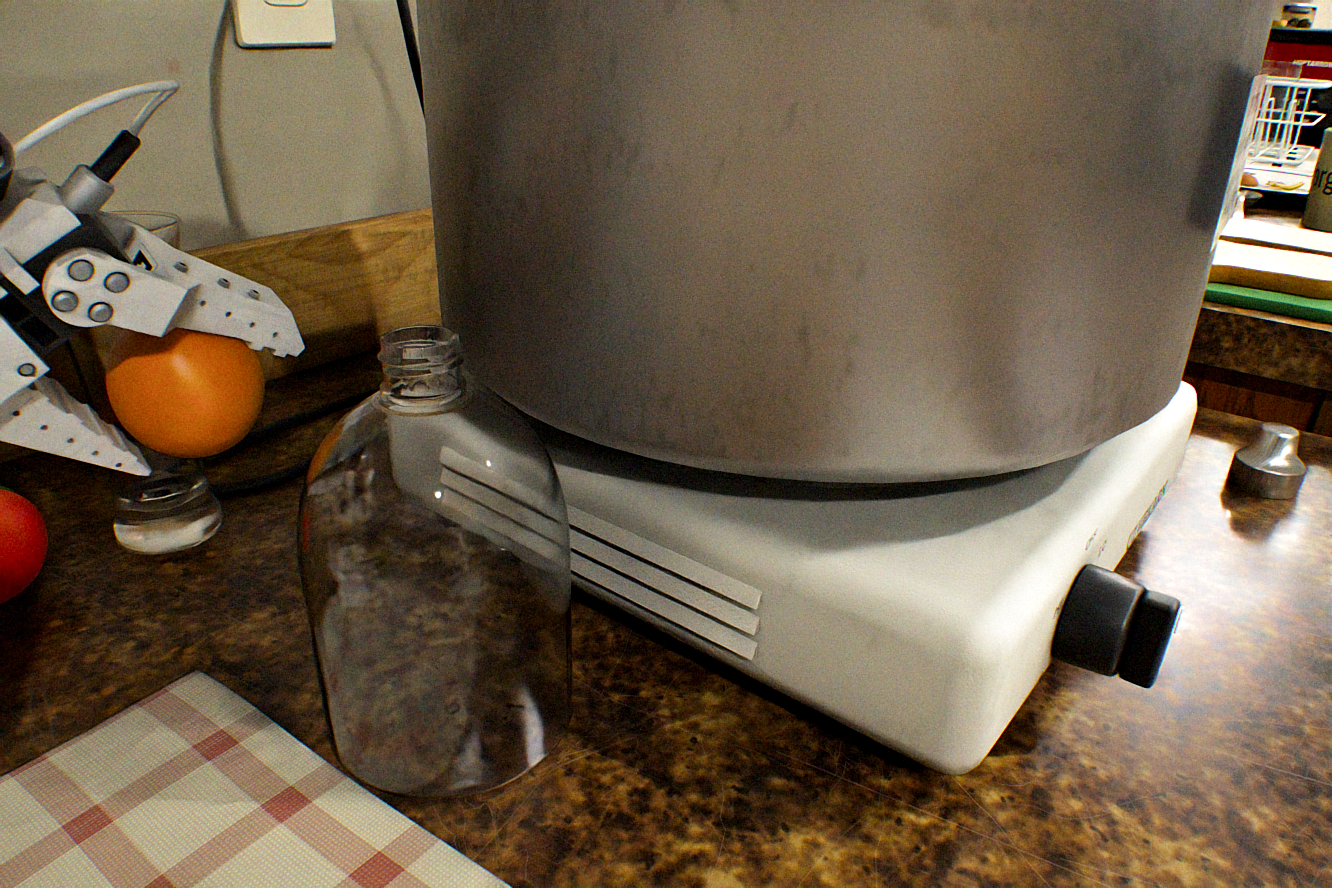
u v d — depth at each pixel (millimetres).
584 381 277
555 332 278
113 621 350
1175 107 238
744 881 249
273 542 407
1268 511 450
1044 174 230
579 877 249
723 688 323
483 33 258
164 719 296
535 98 251
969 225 233
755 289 244
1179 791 280
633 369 266
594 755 292
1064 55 218
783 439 260
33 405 258
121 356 279
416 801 272
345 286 613
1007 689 256
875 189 228
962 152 224
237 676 322
